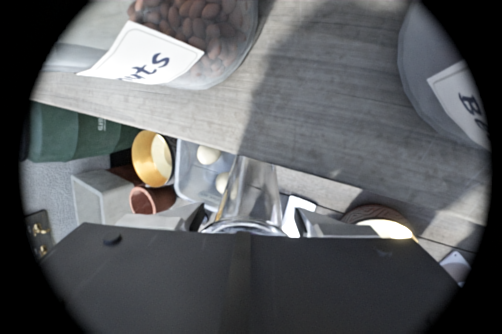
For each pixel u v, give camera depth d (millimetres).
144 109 166
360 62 99
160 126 162
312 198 452
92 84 190
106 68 72
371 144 106
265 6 111
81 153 1014
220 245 69
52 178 1303
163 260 60
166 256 62
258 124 129
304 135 119
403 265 61
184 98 147
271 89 121
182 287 51
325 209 445
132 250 62
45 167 1239
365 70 99
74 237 64
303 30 107
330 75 107
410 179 101
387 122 100
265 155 131
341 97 107
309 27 105
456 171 91
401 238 76
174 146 495
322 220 107
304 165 122
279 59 115
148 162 591
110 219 1333
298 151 122
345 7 96
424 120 93
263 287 53
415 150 98
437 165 94
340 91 106
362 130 106
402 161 101
